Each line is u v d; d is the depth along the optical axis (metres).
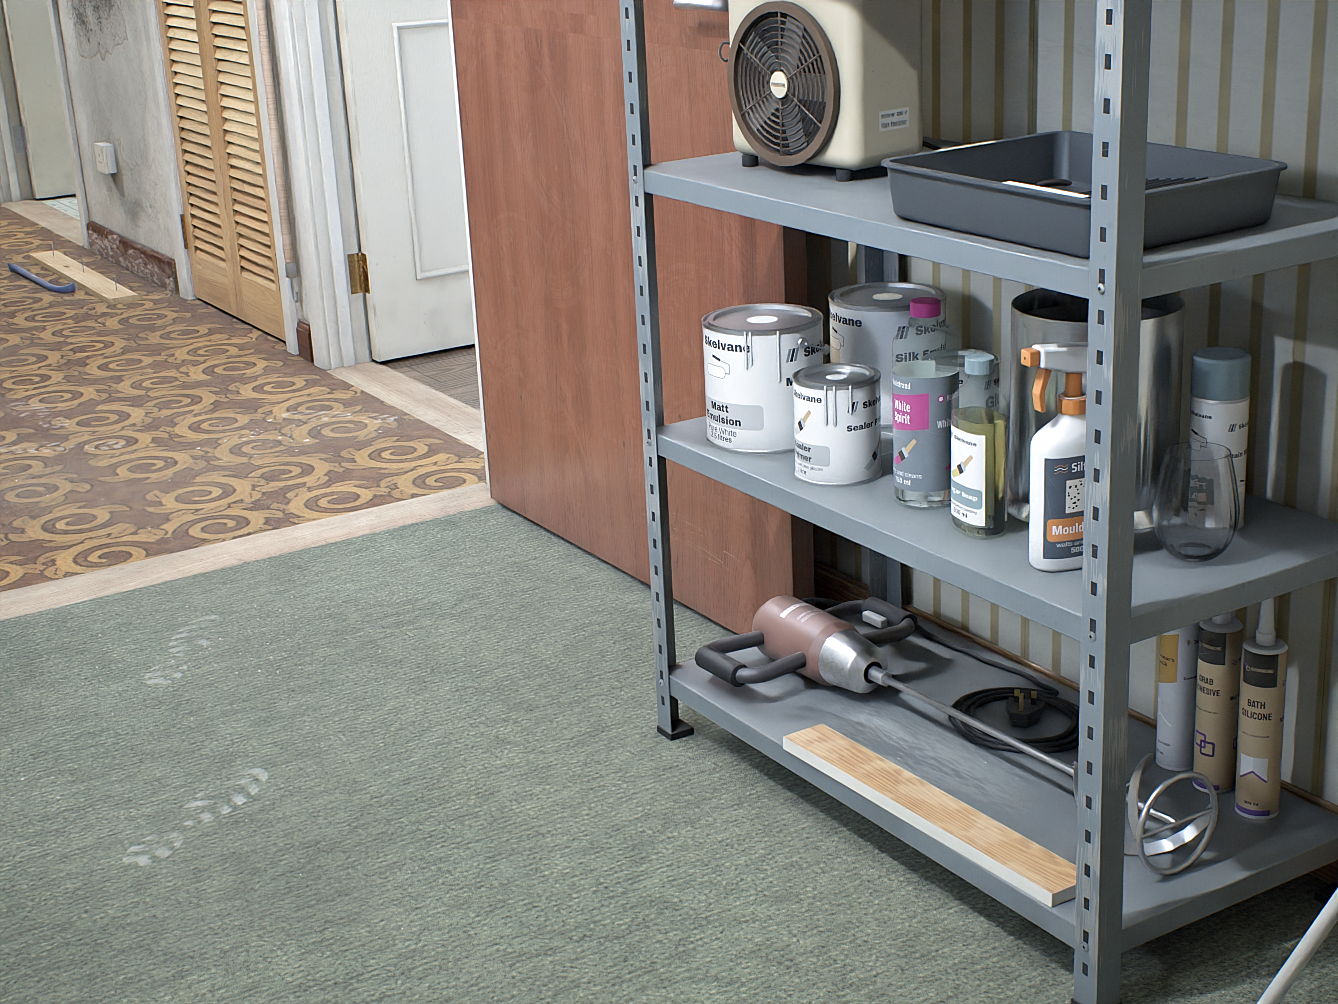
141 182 5.923
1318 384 2.256
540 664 3.117
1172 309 2.295
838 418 2.413
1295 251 1.998
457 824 2.628
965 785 2.453
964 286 2.753
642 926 2.363
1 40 7.278
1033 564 2.148
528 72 3.371
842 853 2.507
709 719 2.898
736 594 3.148
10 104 7.351
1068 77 2.494
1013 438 2.305
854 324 2.643
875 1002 2.191
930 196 2.109
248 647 3.239
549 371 3.543
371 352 5.011
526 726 2.904
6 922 2.445
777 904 2.397
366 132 4.749
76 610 3.433
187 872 2.541
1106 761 2.040
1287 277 2.262
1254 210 2.033
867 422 2.427
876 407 2.436
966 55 2.649
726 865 2.492
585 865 2.508
